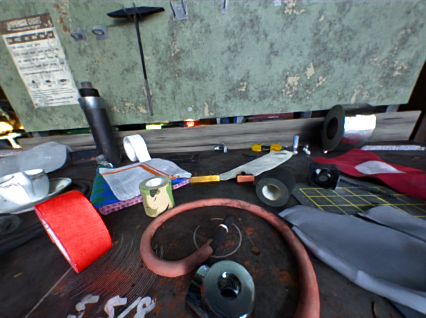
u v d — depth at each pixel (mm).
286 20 440
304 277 123
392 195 222
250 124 540
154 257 150
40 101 588
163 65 509
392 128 509
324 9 424
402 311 106
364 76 477
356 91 494
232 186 300
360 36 440
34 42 511
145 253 155
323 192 252
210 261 154
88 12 470
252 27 452
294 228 179
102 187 299
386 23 425
